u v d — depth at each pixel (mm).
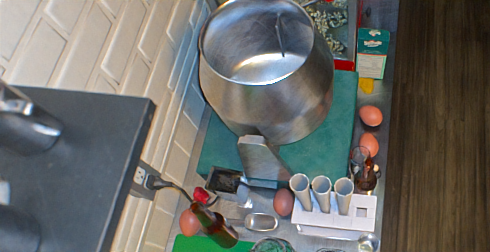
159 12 788
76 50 572
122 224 746
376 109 1015
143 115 435
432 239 1881
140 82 749
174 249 919
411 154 2037
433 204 1944
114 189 402
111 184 404
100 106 436
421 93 2173
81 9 572
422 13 2382
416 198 1952
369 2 1218
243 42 840
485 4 2431
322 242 943
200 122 1045
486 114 2142
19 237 351
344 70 1022
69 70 562
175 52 874
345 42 993
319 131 954
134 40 715
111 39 654
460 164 2028
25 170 406
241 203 947
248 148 723
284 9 749
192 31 944
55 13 522
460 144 2069
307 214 822
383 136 1051
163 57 826
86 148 417
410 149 2047
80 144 419
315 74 689
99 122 429
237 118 698
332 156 931
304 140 944
